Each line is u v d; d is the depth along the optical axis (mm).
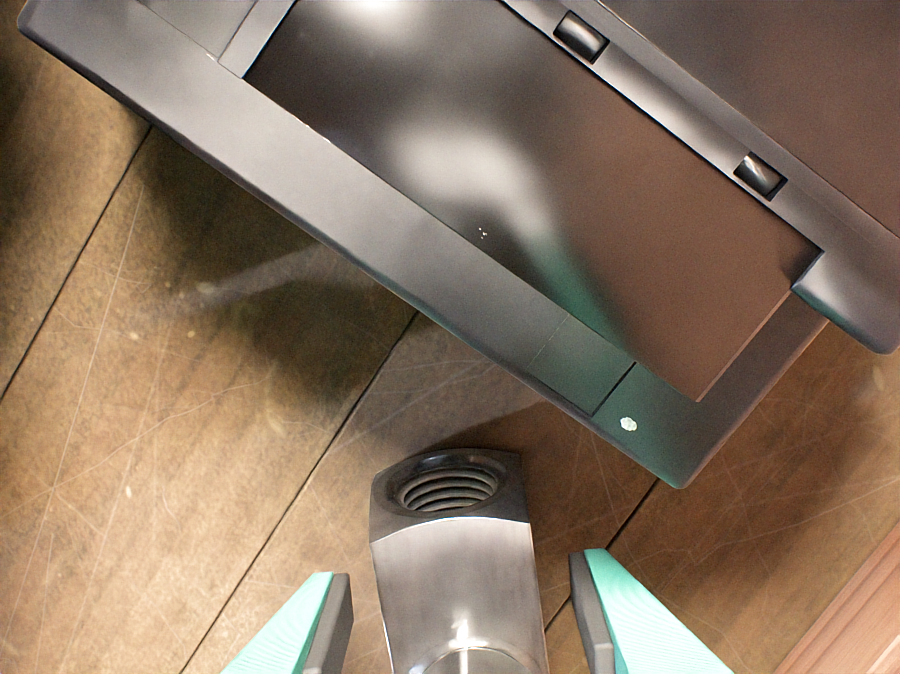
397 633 154
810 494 169
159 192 155
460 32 99
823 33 101
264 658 127
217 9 99
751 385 121
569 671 178
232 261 158
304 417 165
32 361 162
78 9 109
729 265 105
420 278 117
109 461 167
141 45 110
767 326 119
